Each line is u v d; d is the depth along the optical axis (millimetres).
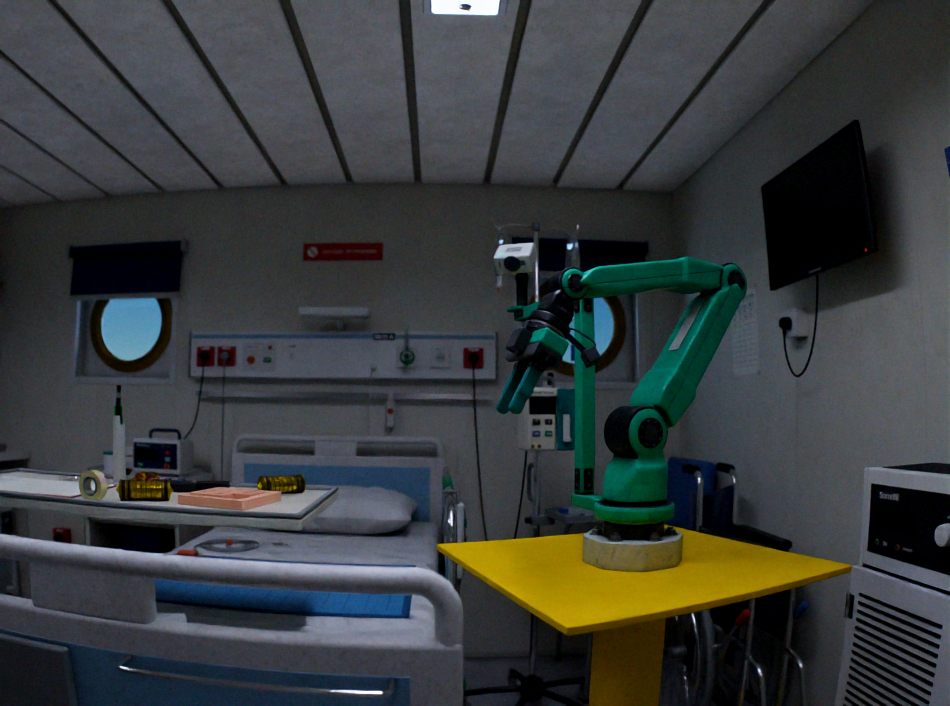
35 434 2760
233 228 2856
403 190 2891
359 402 2824
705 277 1104
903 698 902
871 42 1300
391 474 2701
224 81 1851
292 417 2810
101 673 661
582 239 2851
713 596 813
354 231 2872
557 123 2226
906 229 1271
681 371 1067
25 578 2687
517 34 1670
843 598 1490
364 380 2831
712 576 920
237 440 2692
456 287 2870
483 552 1158
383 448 2814
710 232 2497
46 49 1491
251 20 1523
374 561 1909
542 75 1874
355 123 2234
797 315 1763
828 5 1314
